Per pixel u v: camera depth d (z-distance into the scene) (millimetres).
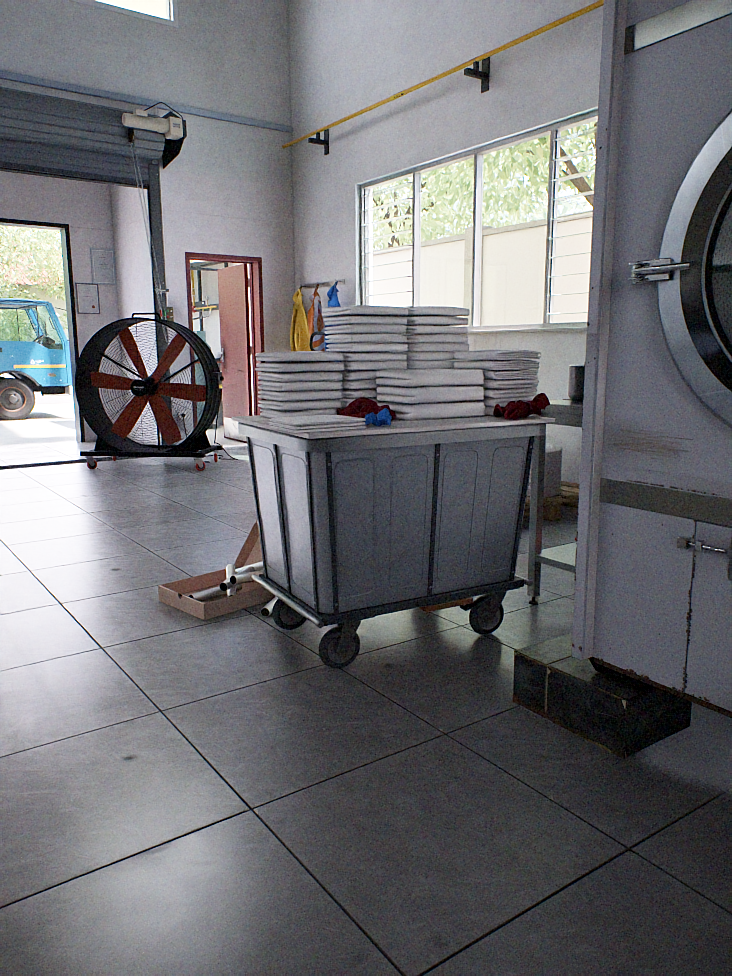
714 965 1341
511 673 2519
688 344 1746
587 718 2085
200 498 5491
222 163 7687
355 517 2403
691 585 1858
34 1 6553
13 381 11460
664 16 1759
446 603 2646
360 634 2866
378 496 2427
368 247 7368
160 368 6842
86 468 6902
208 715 2242
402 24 6447
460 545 2641
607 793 1845
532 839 1674
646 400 1902
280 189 8089
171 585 3299
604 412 2009
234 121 7658
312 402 2693
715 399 1710
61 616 3081
